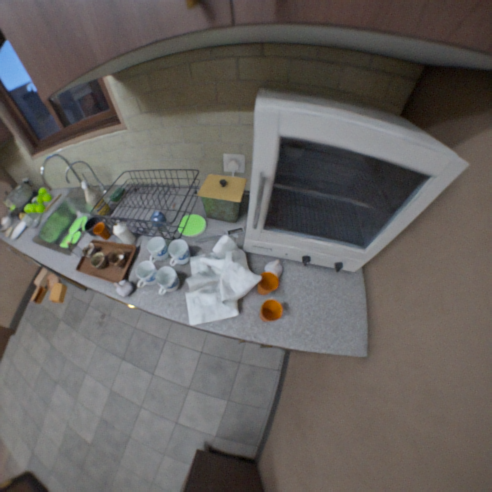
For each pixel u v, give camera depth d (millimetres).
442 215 166
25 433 818
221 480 456
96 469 688
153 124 594
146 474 676
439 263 169
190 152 671
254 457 677
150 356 1225
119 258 654
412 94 182
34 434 824
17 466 614
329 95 289
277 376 984
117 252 642
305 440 388
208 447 755
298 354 830
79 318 1492
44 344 1370
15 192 1025
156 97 490
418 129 160
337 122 175
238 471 532
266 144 260
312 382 562
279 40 219
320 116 188
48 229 981
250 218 435
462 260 123
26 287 1665
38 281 1728
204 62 353
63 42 158
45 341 1388
